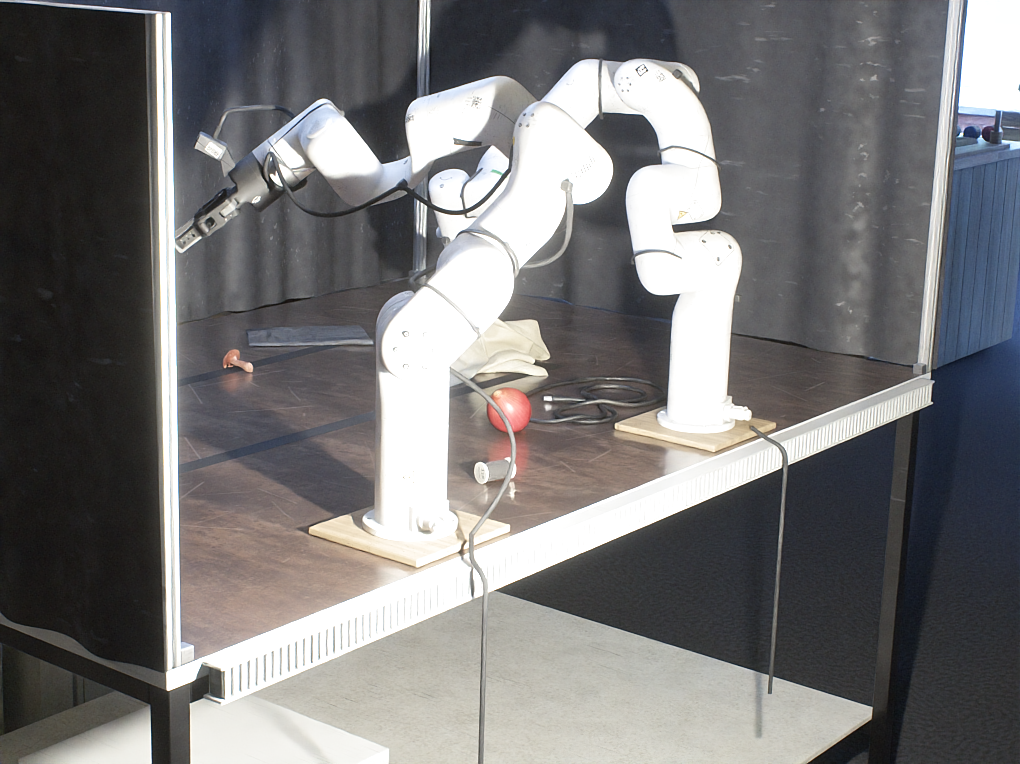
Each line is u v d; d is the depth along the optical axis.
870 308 3.508
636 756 3.376
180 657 1.996
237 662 2.024
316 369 3.297
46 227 1.962
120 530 1.968
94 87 1.858
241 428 2.912
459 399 3.125
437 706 3.561
